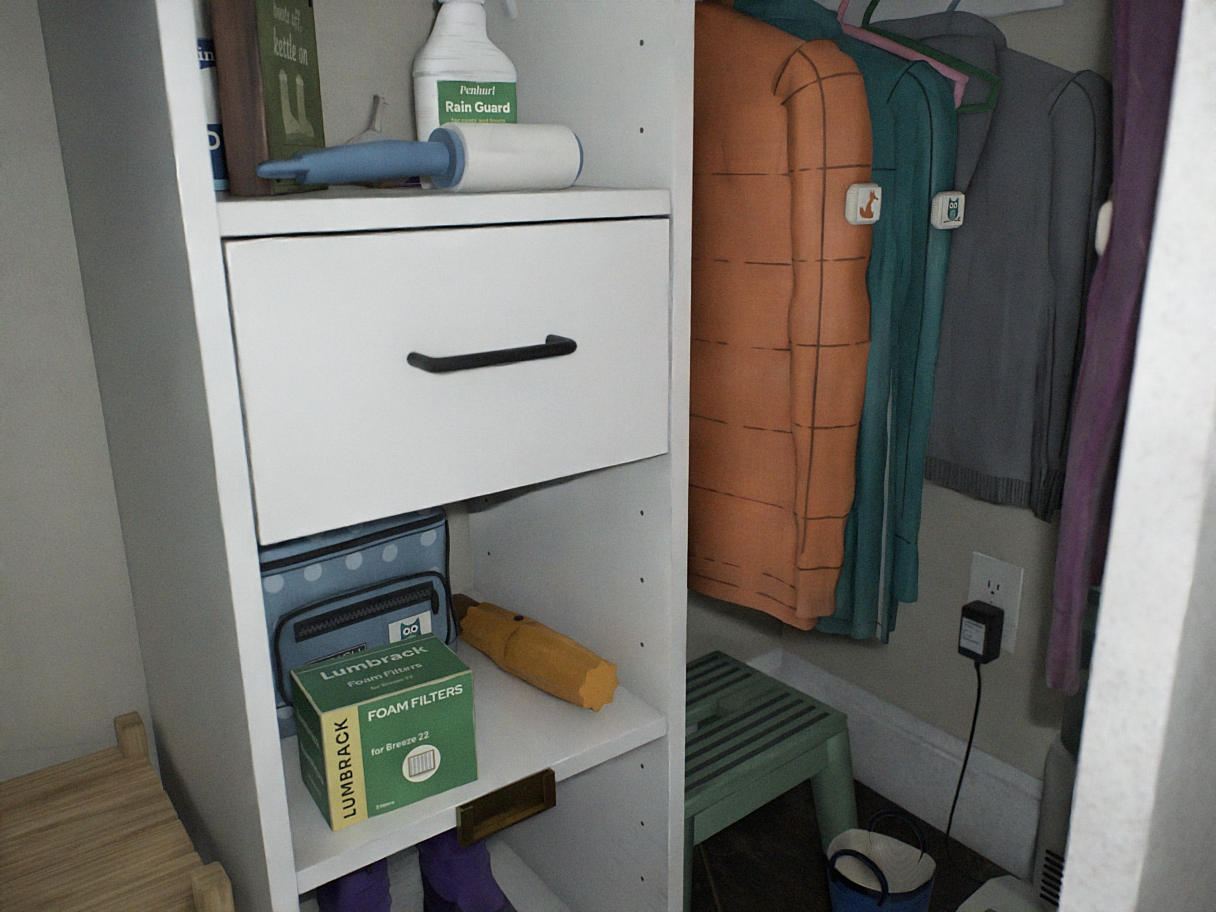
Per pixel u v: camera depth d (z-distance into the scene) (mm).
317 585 853
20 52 813
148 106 581
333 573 861
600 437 780
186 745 854
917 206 827
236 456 611
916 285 846
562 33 847
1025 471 1085
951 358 1118
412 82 1015
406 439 680
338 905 955
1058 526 1159
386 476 677
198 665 752
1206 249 389
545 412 744
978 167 1039
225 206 578
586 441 773
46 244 854
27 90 822
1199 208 388
